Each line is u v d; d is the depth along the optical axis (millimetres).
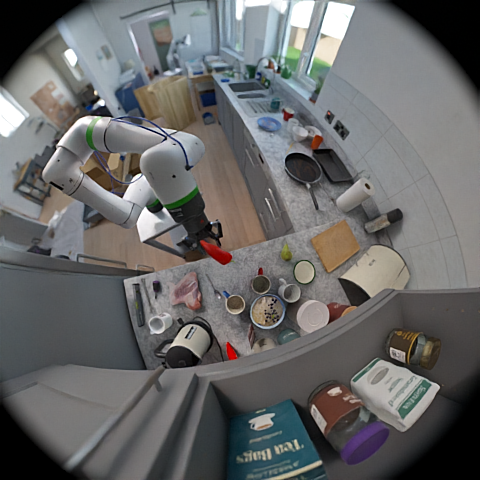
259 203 1388
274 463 67
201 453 68
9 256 144
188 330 546
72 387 107
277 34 707
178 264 1606
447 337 90
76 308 361
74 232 1691
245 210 1767
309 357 204
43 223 1746
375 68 285
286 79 984
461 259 229
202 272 700
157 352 429
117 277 685
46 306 239
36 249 1287
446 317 102
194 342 476
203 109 2337
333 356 202
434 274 375
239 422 155
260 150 896
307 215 777
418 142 315
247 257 719
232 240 1677
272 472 54
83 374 159
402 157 428
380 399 103
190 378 180
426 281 423
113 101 1565
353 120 608
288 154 828
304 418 166
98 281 526
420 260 459
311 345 220
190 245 453
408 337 152
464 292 74
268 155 879
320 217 775
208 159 1966
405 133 357
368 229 727
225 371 214
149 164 241
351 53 325
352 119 611
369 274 568
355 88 467
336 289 679
